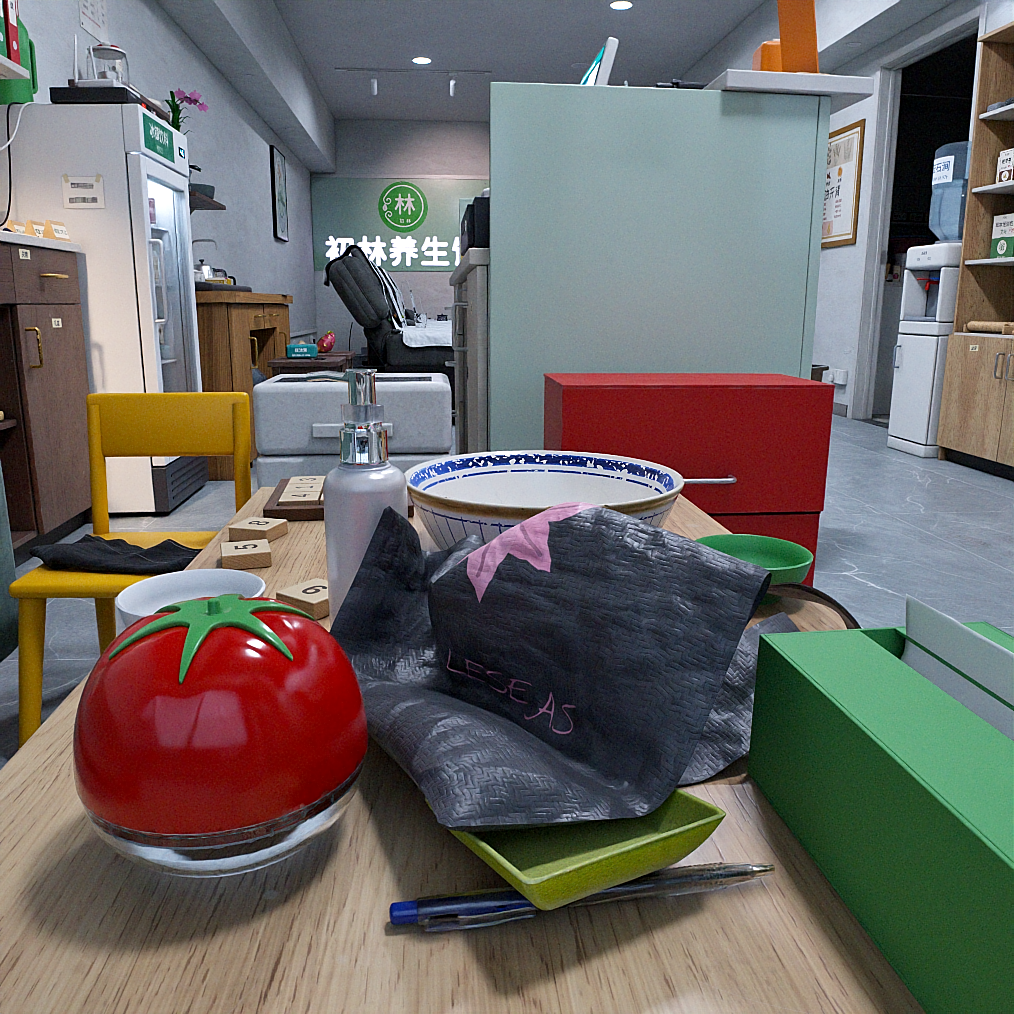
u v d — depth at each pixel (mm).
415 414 1248
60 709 438
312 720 297
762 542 655
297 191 8472
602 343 1419
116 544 1305
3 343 2033
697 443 1193
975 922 224
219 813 278
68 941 274
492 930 284
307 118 7214
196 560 701
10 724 1310
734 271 1412
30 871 309
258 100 6055
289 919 288
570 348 1416
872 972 264
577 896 277
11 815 344
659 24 6087
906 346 3855
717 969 266
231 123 5620
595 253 1383
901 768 260
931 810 245
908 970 256
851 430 4605
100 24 3310
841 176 5118
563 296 1395
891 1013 247
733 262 1408
